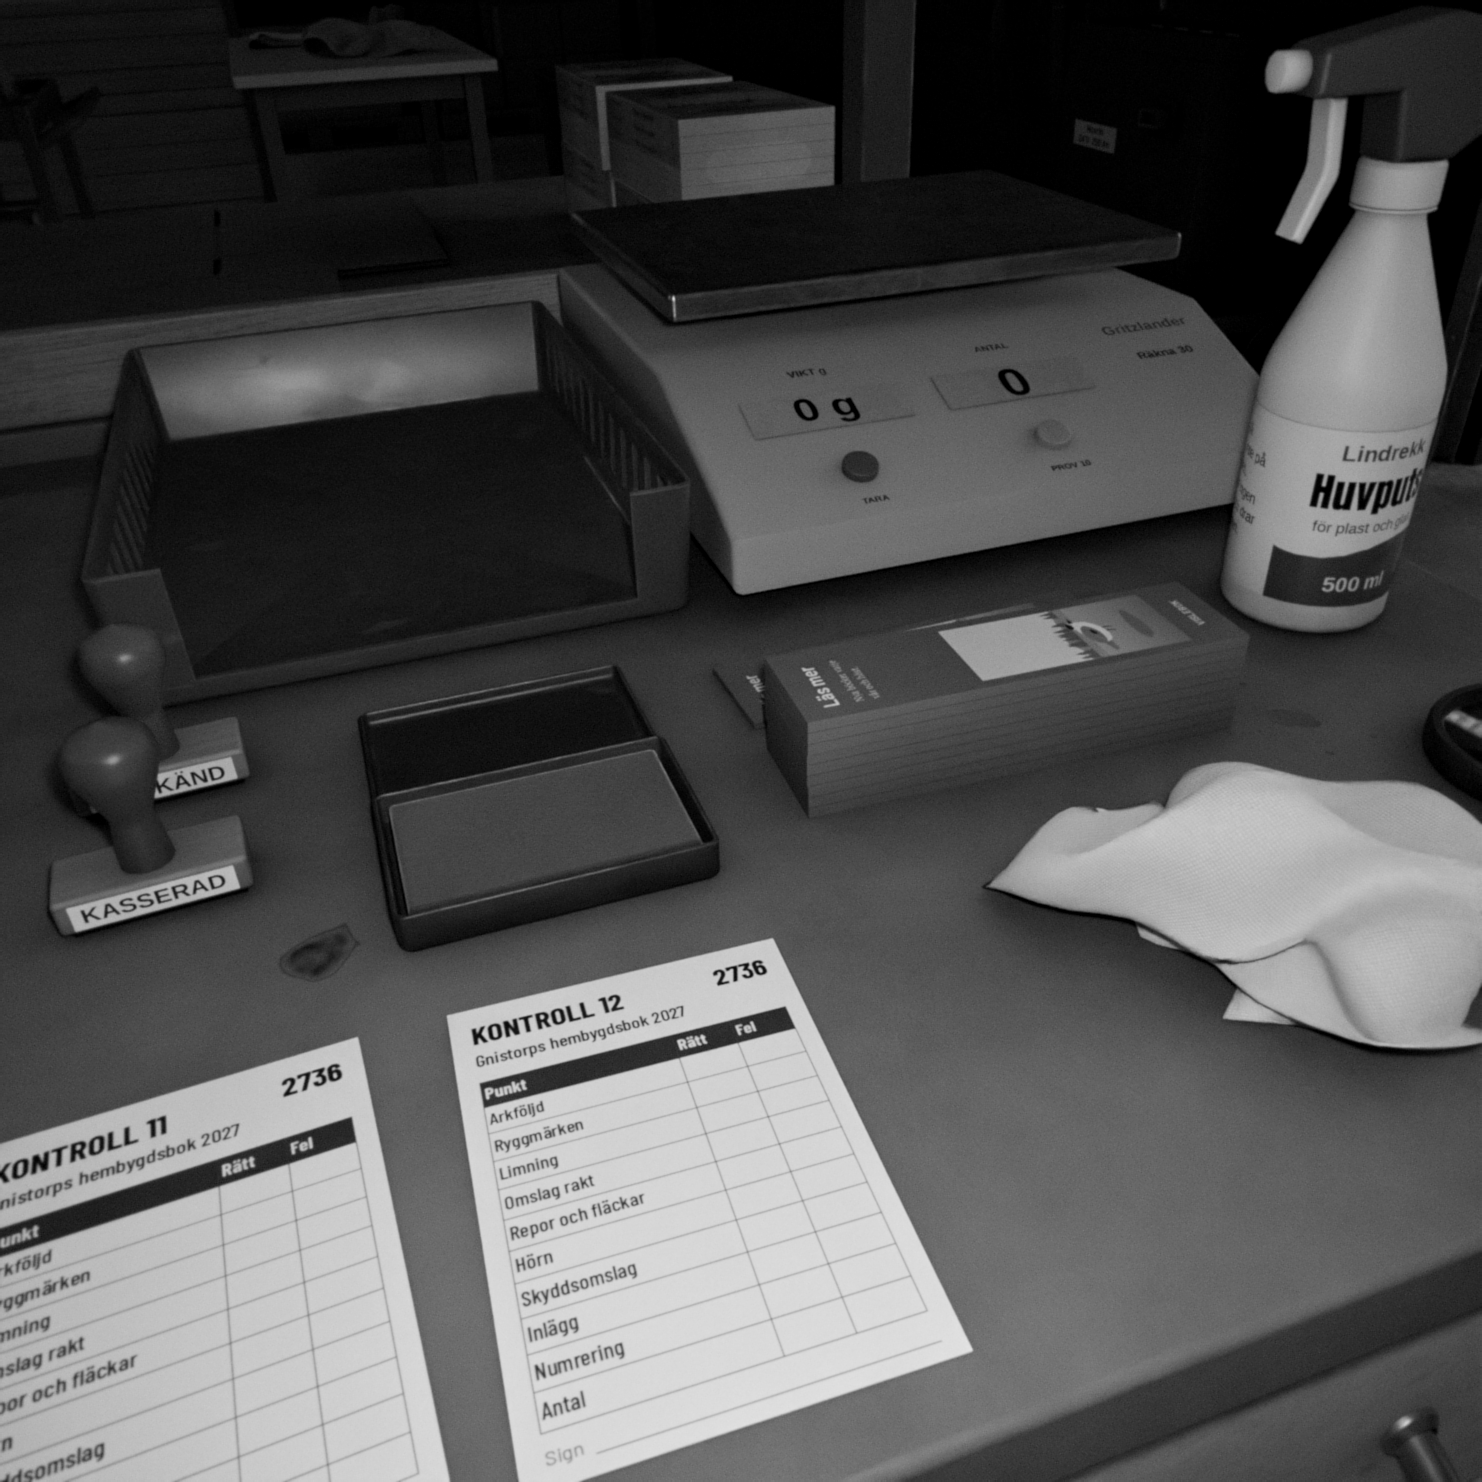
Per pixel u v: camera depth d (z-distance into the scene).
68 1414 0.287
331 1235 0.324
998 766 0.480
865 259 0.673
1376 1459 0.411
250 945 0.417
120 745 0.397
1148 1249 0.315
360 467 0.761
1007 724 0.471
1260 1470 0.381
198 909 0.433
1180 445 0.643
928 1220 0.323
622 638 0.583
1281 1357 0.307
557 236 1.290
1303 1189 0.328
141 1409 0.288
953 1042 0.373
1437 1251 0.312
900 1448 0.276
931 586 0.617
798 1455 0.276
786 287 0.644
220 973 0.407
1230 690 0.497
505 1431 0.282
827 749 0.451
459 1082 0.365
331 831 0.468
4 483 0.768
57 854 0.461
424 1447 0.279
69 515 0.723
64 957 0.415
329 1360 0.296
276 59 3.356
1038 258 0.682
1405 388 0.502
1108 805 0.466
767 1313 0.303
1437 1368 0.386
